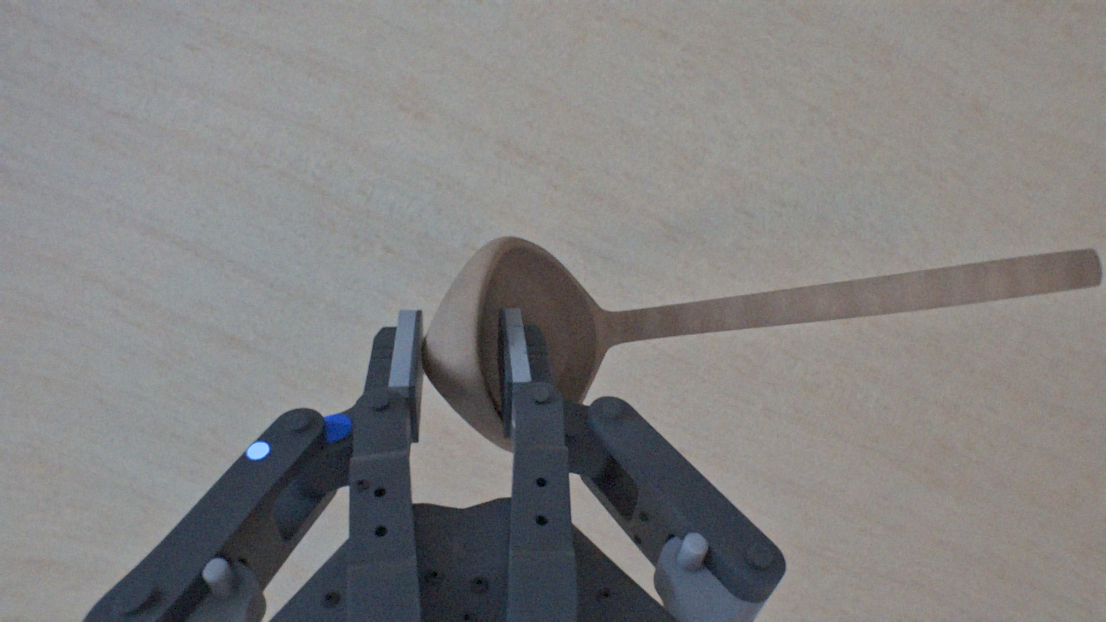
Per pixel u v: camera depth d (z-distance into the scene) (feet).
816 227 1.208
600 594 0.345
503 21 1.141
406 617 0.296
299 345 1.167
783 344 1.223
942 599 1.298
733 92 1.177
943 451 1.266
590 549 0.374
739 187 1.193
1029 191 1.231
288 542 0.416
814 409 1.238
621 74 1.162
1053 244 1.244
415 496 1.204
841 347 1.231
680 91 1.171
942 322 1.241
